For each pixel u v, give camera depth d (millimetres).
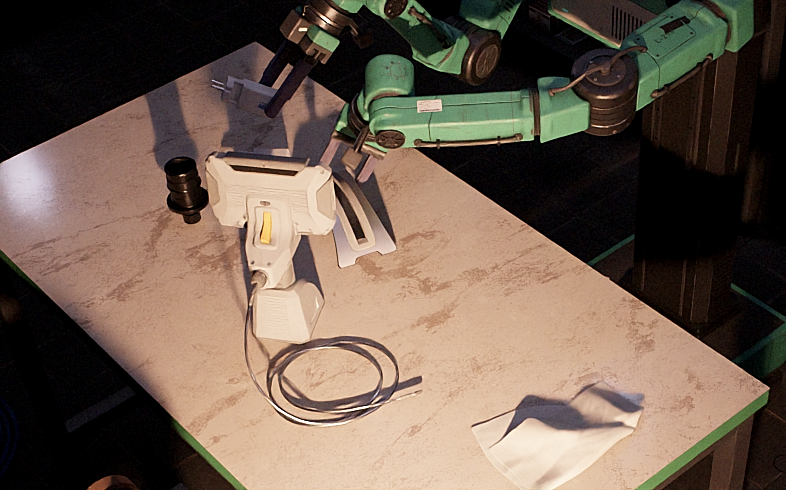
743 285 3114
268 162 1774
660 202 2543
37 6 4044
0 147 3584
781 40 2869
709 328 2666
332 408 1840
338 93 3684
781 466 2754
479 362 1887
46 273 2049
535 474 1744
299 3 3995
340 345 1920
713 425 1792
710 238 2510
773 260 3166
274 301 1885
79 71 3806
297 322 1900
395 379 1872
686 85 2329
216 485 2782
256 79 2366
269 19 3946
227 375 1890
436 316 1951
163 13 3989
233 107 2314
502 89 3667
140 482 2796
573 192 3362
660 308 2707
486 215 2096
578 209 3318
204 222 2113
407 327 1939
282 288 1883
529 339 1913
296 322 1899
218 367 1901
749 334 2660
